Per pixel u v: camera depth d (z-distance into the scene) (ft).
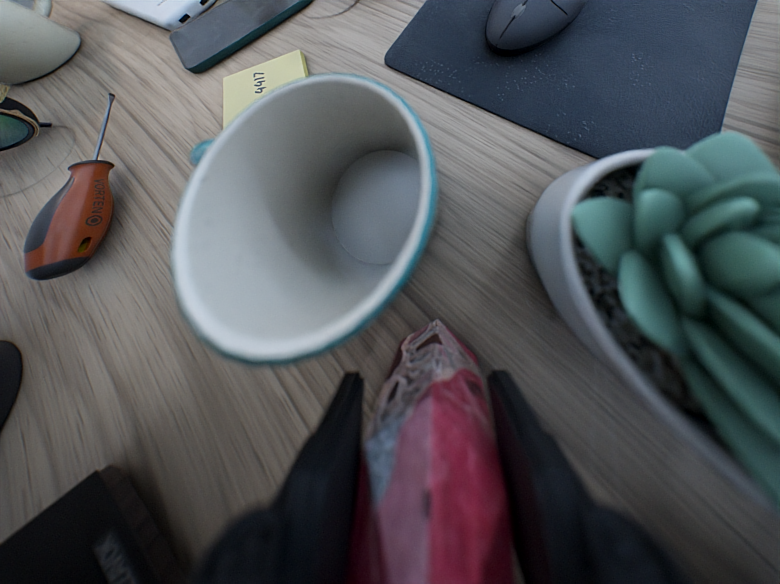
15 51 0.796
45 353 0.497
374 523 0.202
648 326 0.192
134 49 0.867
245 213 0.292
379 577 0.188
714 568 0.308
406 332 0.416
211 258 0.233
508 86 0.577
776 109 0.484
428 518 0.192
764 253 0.168
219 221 0.258
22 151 0.727
